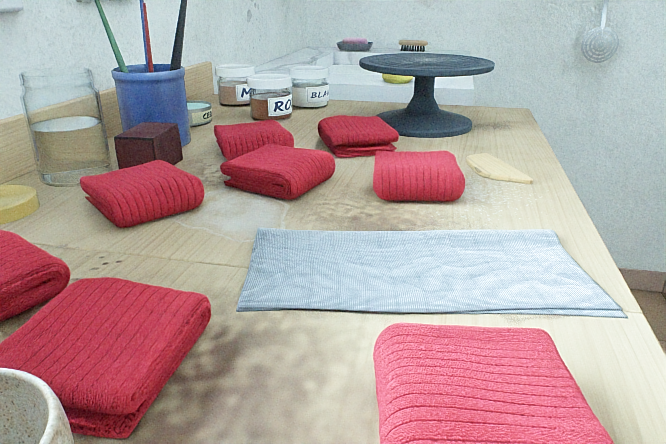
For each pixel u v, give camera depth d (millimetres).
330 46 1934
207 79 1126
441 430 231
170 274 431
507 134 848
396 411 244
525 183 632
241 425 282
